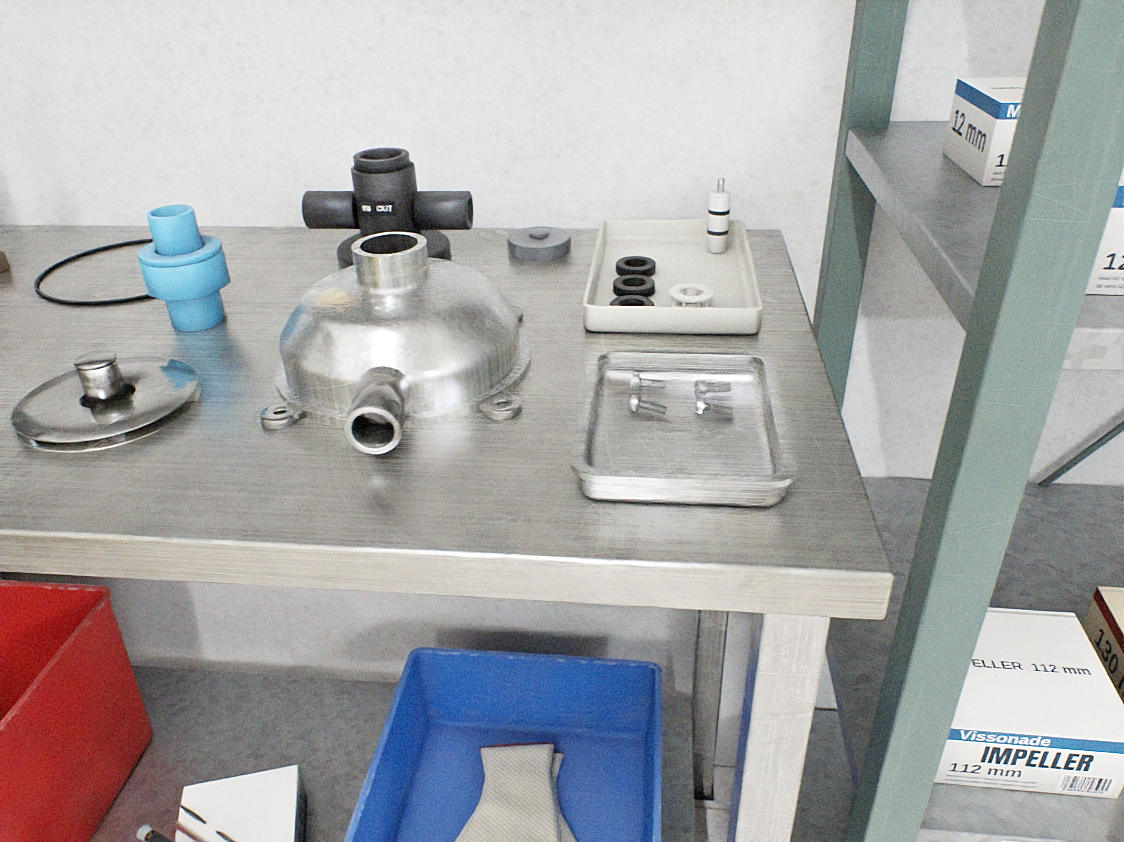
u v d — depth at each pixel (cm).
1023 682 62.5
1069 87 34.2
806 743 50.0
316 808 100.9
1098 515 88.1
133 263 79.7
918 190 58.2
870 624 76.1
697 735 113.5
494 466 49.2
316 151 83.8
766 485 43.4
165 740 109.9
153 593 118.9
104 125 84.9
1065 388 88.0
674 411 53.2
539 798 97.8
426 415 53.2
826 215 81.6
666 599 42.7
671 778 102.8
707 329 62.5
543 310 67.7
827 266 80.1
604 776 102.9
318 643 120.5
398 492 47.3
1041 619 67.7
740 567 41.3
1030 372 40.7
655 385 55.2
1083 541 84.7
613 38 75.6
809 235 82.7
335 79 80.1
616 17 74.7
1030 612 68.4
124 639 124.6
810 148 78.6
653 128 79.2
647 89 77.5
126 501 47.4
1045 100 35.3
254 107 82.3
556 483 47.6
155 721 112.5
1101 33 33.1
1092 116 34.7
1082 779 60.3
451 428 52.9
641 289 67.6
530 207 84.4
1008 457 43.2
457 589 43.9
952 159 63.8
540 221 85.0
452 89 79.4
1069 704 60.7
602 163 81.4
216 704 114.6
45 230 89.0
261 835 91.6
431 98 80.0
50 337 66.3
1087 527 86.5
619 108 78.6
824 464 48.3
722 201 73.6
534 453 50.2
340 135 82.8
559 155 81.4
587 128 79.8
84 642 94.7
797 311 66.0
